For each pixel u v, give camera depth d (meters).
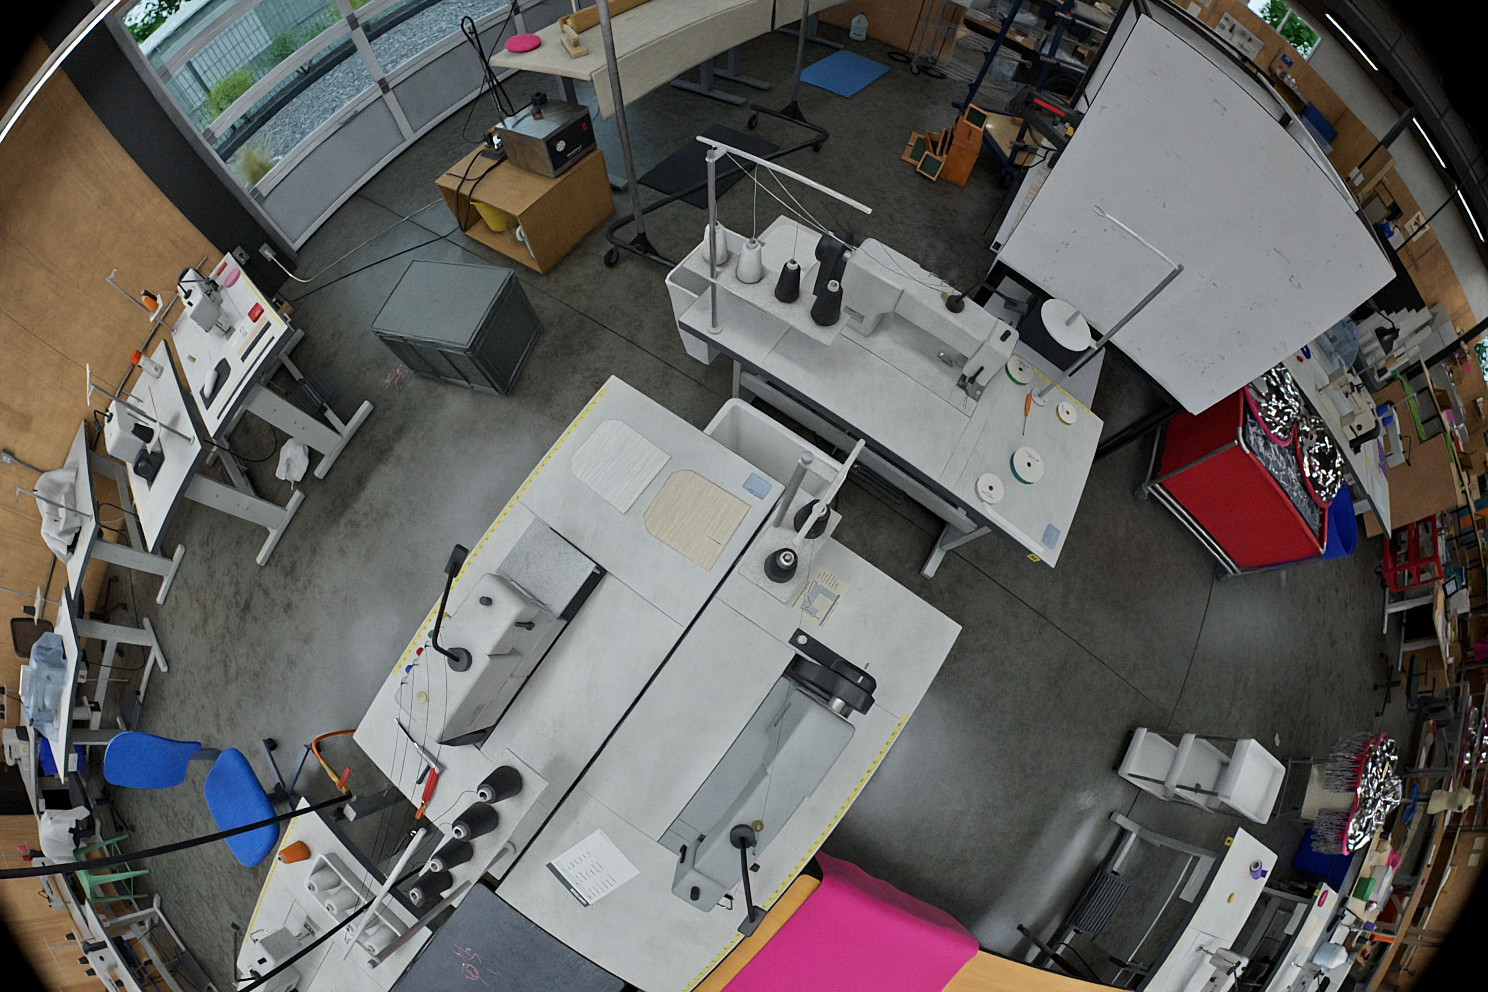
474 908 0.866
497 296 1.699
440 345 1.671
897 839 1.572
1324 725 1.528
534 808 0.938
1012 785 1.618
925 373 1.239
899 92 2.820
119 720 1.393
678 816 0.945
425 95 2.432
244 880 1.300
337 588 1.794
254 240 1.908
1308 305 0.560
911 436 1.188
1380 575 1.811
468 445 1.980
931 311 1.039
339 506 1.897
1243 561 1.624
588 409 1.196
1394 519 1.455
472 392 2.051
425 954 0.805
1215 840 1.430
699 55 1.923
